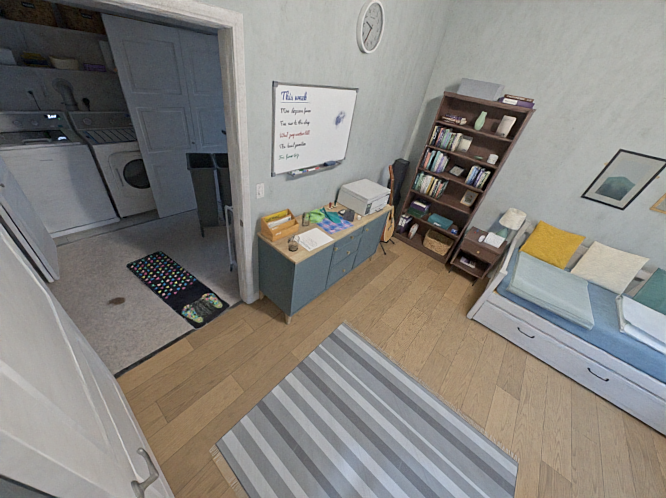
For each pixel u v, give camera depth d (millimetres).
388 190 2621
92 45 2796
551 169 2599
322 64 1712
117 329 2012
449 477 1578
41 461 375
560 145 2490
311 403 1793
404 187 3714
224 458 1486
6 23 2335
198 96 2906
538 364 2364
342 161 2447
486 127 2797
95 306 2142
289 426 1663
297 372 1953
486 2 2454
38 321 728
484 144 2866
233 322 2223
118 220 3085
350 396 1872
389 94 2499
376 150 2847
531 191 2771
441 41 2762
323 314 2444
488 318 2550
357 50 1892
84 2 1966
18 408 376
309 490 1432
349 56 1861
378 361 2132
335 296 2656
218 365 1910
